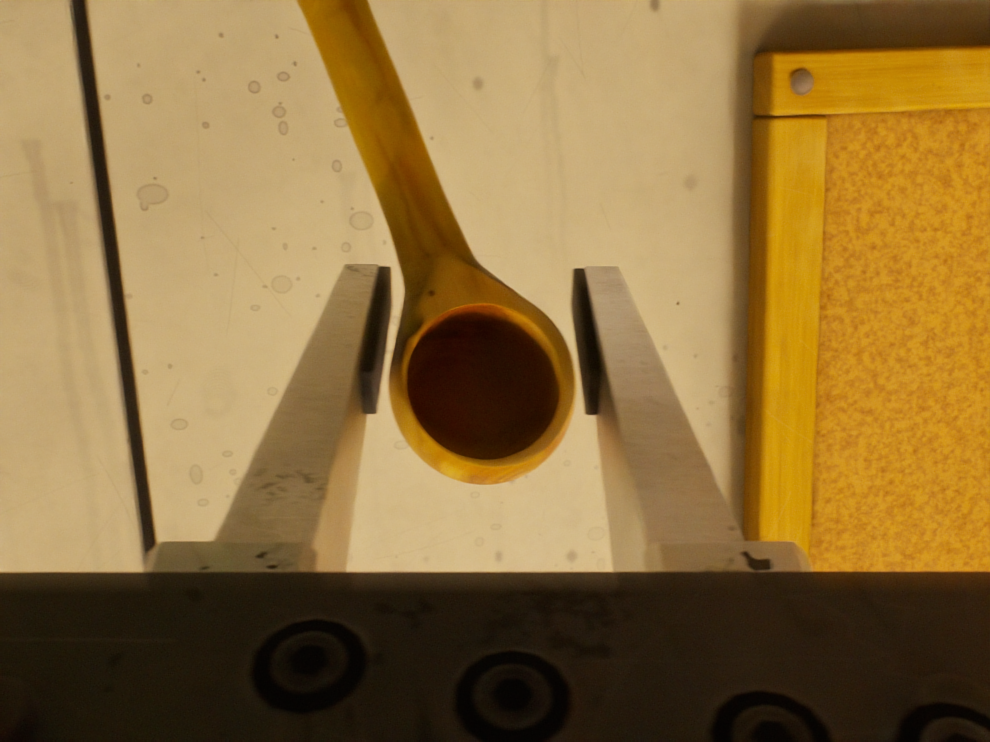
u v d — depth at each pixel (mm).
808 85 324
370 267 174
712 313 357
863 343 357
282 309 330
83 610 78
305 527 111
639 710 72
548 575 83
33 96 303
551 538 367
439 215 166
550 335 165
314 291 331
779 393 350
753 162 343
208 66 309
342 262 330
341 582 81
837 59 326
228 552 102
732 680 74
